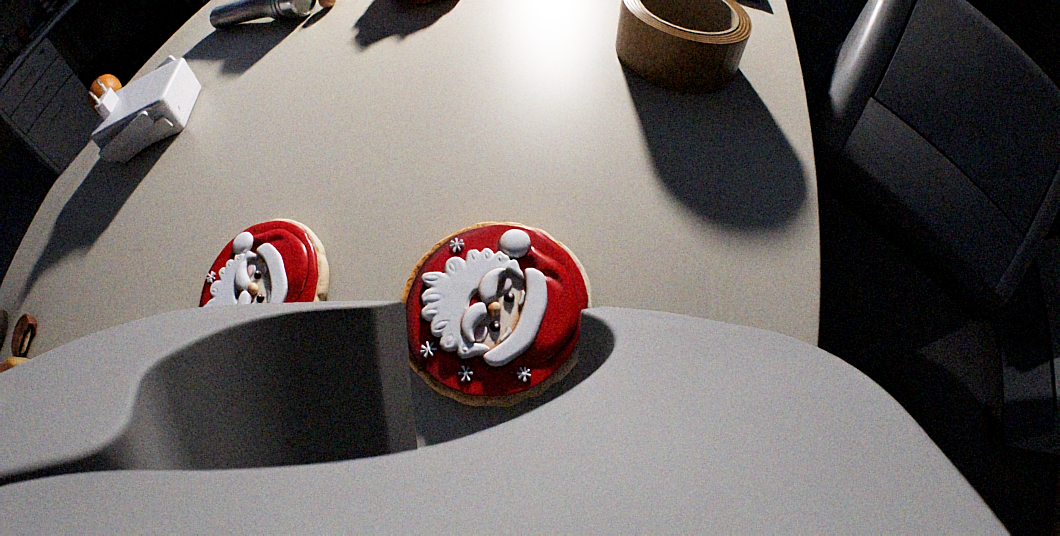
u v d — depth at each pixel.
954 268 0.327
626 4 0.264
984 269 0.296
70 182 0.294
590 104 0.280
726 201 0.242
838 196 0.404
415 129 0.275
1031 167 0.236
